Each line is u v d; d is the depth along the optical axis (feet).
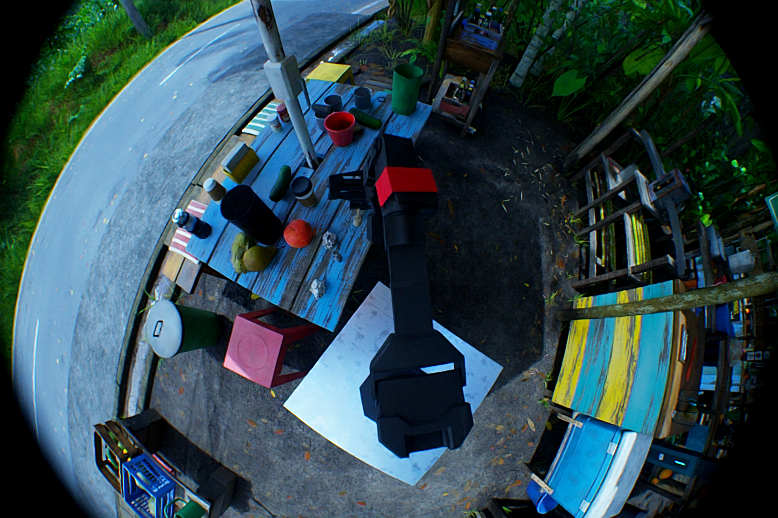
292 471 3.058
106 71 6.135
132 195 4.398
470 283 4.503
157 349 2.398
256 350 2.569
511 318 4.320
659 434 1.006
